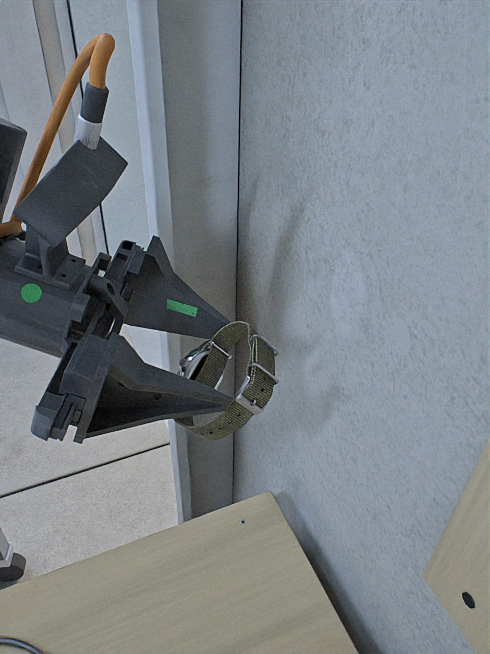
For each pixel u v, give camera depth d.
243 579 0.469
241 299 0.570
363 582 0.447
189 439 0.693
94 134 0.239
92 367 0.249
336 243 0.360
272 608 0.450
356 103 0.304
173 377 0.282
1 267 0.273
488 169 0.229
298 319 0.446
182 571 0.473
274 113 0.400
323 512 0.494
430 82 0.248
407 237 0.289
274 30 0.371
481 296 0.249
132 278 0.336
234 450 0.748
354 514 0.433
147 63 0.378
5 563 0.949
